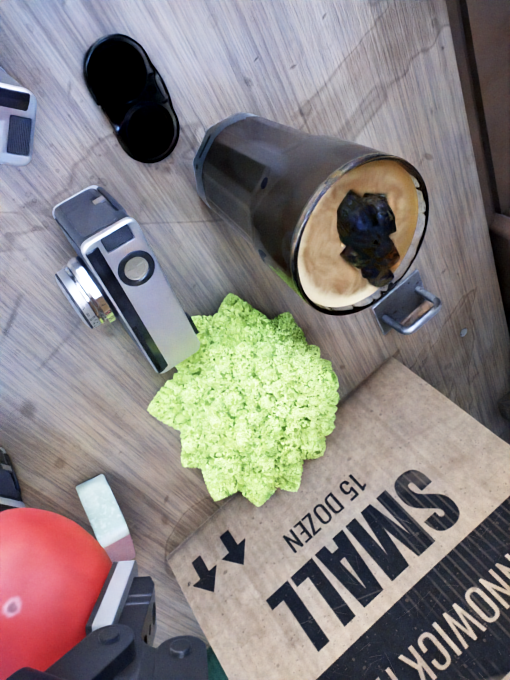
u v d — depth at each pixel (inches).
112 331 17.87
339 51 17.15
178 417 17.89
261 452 16.91
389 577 20.26
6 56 13.13
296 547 22.29
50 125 14.24
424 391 23.80
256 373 16.88
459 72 20.40
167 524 23.52
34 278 15.86
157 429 20.75
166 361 16.19
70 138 14.60
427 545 20.36
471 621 18.51
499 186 24.39
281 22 15.87
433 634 18.74
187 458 18.27
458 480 21.20
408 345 25.81
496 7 19.85
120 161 15.48
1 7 12.68
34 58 13.41
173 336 15.89
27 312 16.23
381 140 19.50
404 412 23.63
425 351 26.68
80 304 14.78
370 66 17.92
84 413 18.83
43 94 13.85
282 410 16.20
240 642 21.15
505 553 19.22
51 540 7.24
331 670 19.41
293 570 21.83
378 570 20.55
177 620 27.14
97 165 15.24
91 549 7.58
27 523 7.33
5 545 6.96
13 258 15.32
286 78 16.72
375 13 17.15
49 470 19.25
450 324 26.62
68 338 17.24
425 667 18.33
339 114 18.19
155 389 19.82
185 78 15.30
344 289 14.00
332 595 20.73
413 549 20.47
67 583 6.97
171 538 24.07
